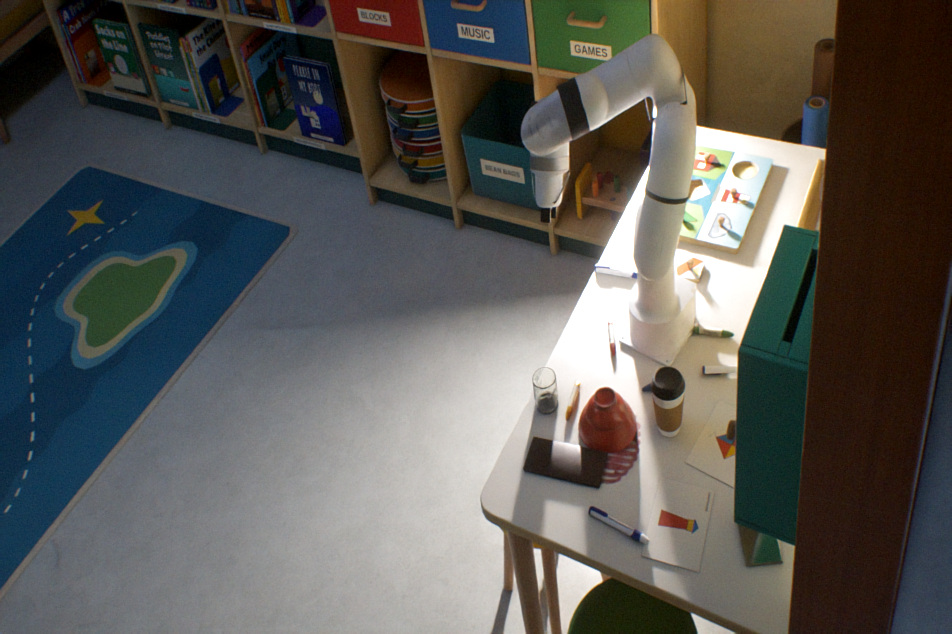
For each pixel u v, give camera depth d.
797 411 1.308
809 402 1.121
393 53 3.388
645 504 1.711
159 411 2.905
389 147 3.460
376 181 3.363
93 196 3.780
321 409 2.795
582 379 1.937
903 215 0.935
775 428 1.345
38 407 3.003
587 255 3.046
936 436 2.378
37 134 4.215
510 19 2.683
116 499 2.696
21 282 3.472
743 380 1.330
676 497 1.708
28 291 3.427
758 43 2.815
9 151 4.159
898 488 1.118
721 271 2.081
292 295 3.169
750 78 2.886
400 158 3.307
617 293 2.089
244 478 2.668
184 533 2.574
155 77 3.928
